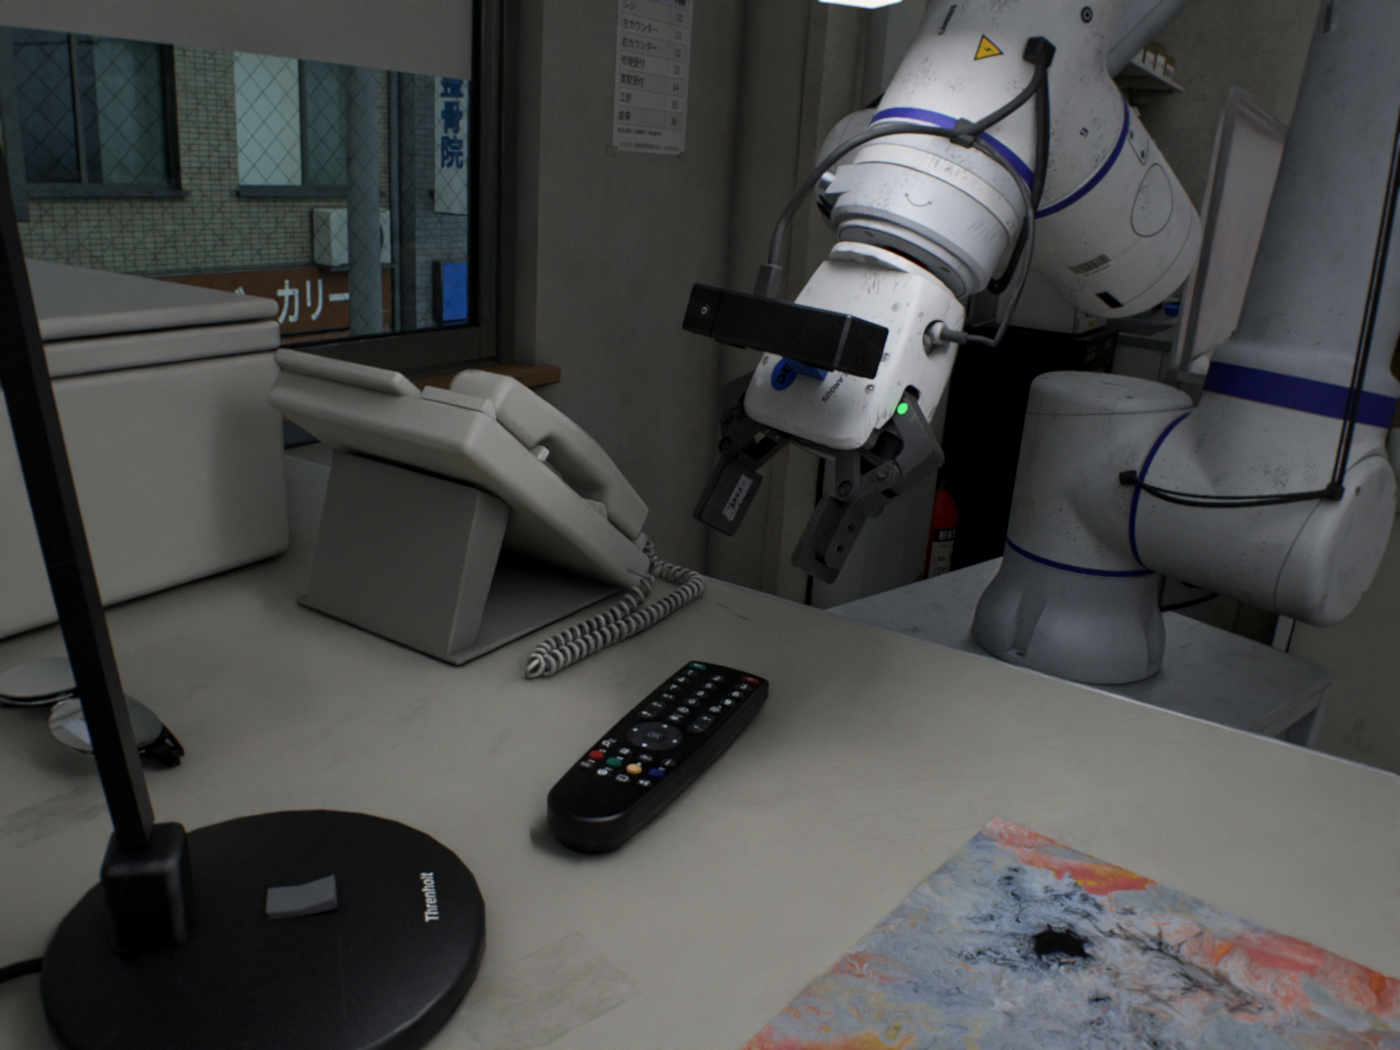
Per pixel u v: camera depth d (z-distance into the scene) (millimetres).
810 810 566
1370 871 538
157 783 548
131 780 387
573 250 1722
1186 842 556
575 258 1731
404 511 721
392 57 1414
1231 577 948
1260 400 910
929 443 534
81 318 676
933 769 613
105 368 696
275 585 805
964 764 620
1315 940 484
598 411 1873
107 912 394
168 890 397
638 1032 411
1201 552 959
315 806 539
